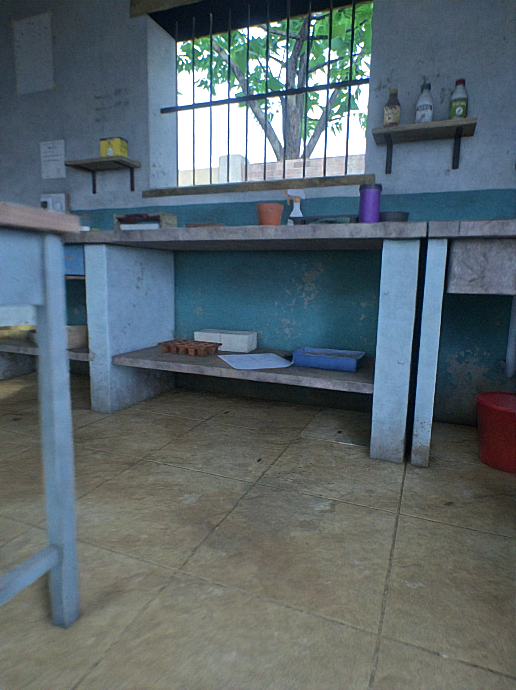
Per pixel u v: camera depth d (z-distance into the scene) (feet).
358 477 4.809
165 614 2.816
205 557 3.393
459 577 3.221
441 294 4.769
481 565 3.362
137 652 2.530
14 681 2.336
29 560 2.467
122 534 3.673
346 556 3.439
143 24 7.726
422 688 2.341
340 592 3.044
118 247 6.688
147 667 2.435
